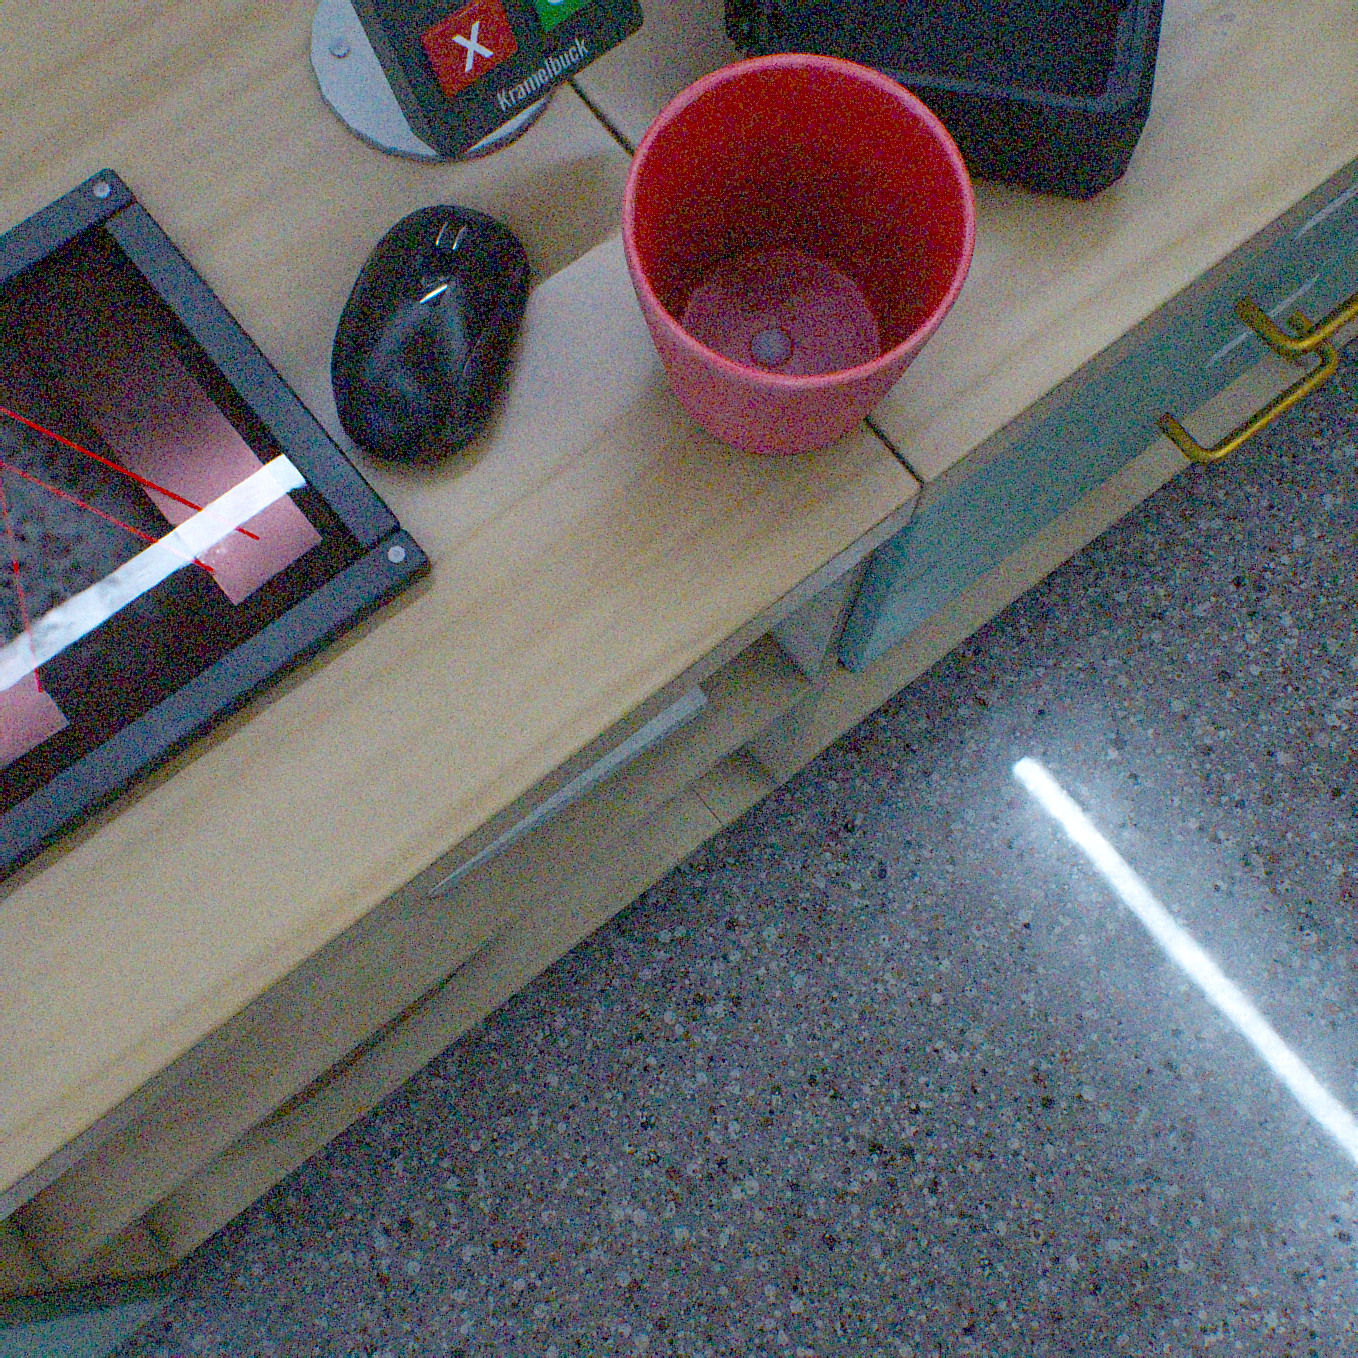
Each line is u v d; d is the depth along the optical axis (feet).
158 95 2.290
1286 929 5.101
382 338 2.084
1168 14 2.343
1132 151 2.230
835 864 5.121
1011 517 3.438
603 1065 4.973
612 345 2.219
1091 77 2.266
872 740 5.211
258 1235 4.850
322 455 2.135
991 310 2.239
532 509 2.165
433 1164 4.901
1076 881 5.122
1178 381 3.442
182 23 2.315
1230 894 5.122
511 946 4.694
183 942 2.032
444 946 3.736
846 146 2.049
